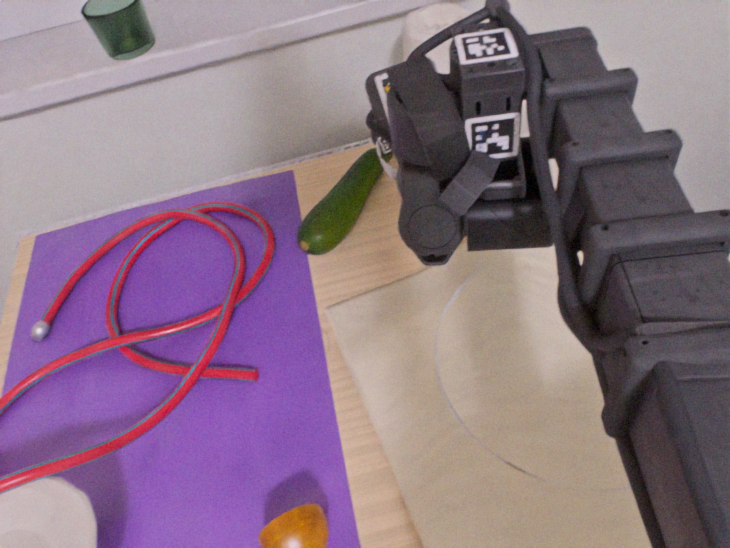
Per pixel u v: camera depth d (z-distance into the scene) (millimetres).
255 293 670
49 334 679
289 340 621
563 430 495
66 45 772
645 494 215
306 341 617
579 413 504
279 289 669
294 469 532
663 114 1012
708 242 225
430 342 571
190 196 795
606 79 295
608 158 262
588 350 249
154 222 751
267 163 909
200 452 555
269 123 858
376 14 742
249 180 798
